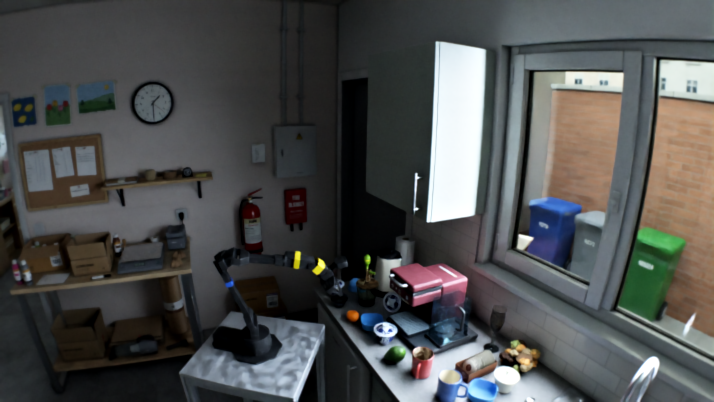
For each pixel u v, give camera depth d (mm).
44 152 2032
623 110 959
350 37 2593
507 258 1507
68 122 2080
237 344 1410
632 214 991
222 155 2656
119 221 2419
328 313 1748
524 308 1381
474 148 1448
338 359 1696
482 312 1619
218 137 2608
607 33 929
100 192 2291
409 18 1893
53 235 2090
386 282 1834
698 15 649
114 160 2304
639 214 991
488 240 1592
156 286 2661
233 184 2750
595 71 1057
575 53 1082
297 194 2960
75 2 1878
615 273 1059
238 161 2722
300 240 3124
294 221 3008
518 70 1329
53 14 1826
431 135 1347
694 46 718
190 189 2610
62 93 2010
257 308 2820
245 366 1313
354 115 2902
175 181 2345
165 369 2388
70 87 2030
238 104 2609
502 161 1506
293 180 2959
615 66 956
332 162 3068
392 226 2537
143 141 2368
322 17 2698
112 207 2373
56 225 2198
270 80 2665
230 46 2465
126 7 2058
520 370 1246
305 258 1368
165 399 2099
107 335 2323
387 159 1668
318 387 1693
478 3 1415
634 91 913
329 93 2897
